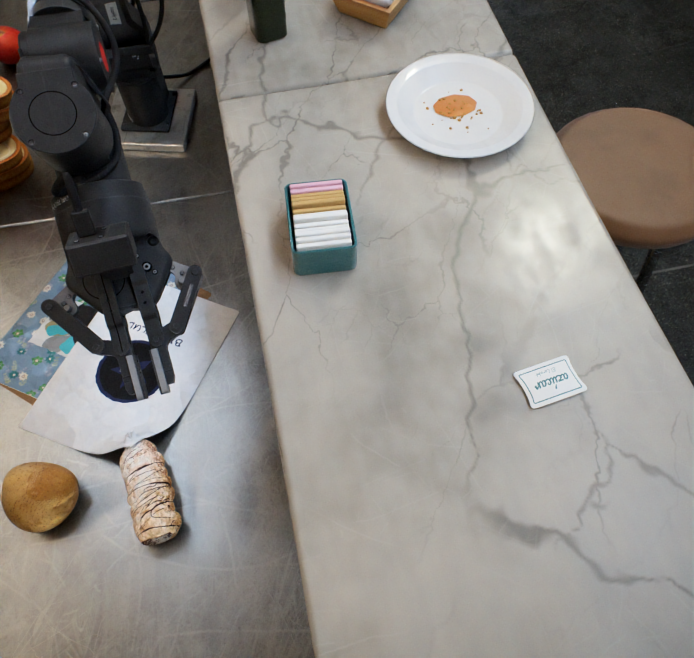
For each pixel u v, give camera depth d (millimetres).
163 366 530
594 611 551
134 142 1057
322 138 832
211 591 728
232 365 869
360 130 838
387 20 915
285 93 874
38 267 952
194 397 846
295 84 883
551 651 536
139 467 750
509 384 655
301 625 710
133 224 514
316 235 691
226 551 749
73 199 441
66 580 736
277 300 708
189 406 839
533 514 590
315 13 957
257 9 878
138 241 530
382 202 777
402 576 564
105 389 849
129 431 813
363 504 595
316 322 694
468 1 967
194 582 733
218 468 798
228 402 842
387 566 569
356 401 647
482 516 589
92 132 465
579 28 2609
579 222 759
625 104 2393
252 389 851
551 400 642
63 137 462
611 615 549
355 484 605
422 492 601
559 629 544
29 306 917
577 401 645
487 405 644
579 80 2461
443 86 871
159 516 721
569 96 2419
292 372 664
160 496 738
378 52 914
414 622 547
